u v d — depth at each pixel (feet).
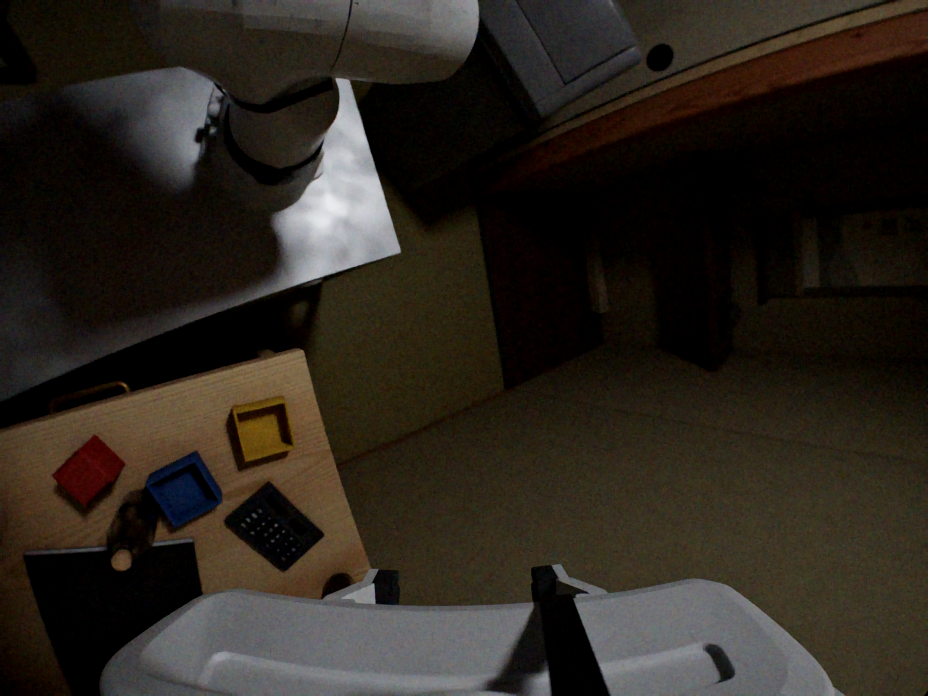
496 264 4.891
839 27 1.325
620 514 2.178
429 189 4.182
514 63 2.051
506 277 5.018
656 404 3.669
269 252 1.557
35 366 0.966
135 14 0.401
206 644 0.241
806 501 1.712
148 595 0.832
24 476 0.656
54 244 0.993
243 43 0.510
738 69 1.951
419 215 4.116
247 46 0.521
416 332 4.163
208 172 1.332
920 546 1.036
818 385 3.033
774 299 4.107
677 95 2.381
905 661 0.647
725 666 0.203
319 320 3.463
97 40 1.932
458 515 2.532
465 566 2.004
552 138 3.496
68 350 1.050
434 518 2.538
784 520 1.649
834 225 3.237
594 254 6.024
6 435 0.631
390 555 2.191
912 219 2.483
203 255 1.377
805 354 3.887
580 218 6.126
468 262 4.594
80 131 0.999
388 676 0.237
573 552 1.948
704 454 2.571
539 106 2.208
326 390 3.531
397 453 3.727
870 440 1.950
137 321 1.222
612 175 4.643
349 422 3.693
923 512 1.194
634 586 1.589
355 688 0.225
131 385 2.433
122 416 0.849
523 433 3.699
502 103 2.339
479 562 2.020
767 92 1.868
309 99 0.902
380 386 3.905
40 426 0.696
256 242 1.517
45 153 0.923
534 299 5.402
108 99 1.047
